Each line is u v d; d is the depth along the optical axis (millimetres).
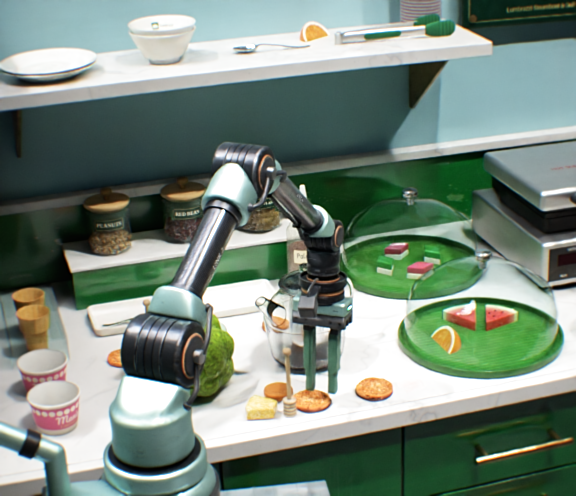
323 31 2244
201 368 1366
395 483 1898
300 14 2272
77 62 2078
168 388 1322
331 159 2379
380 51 2126
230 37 2248
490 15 2362
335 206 2415
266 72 2064
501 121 2482
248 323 2111
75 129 2222
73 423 1790
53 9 2130
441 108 2430
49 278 2289
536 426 1943
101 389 1911
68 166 2243
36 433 1302
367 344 2025
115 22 2173
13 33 2124
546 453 1970
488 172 2315
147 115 2254
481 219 2375
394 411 1824
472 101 2446
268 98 2314
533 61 2455
